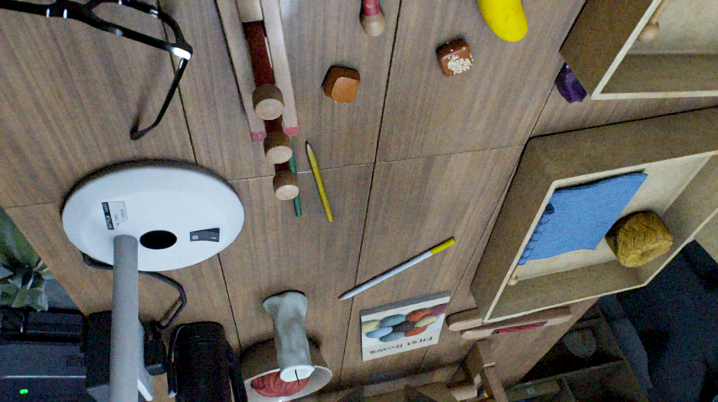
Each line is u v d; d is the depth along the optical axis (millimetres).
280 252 670
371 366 1102
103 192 482
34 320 1887
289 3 398
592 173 572
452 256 792
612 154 589
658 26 476
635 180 707
